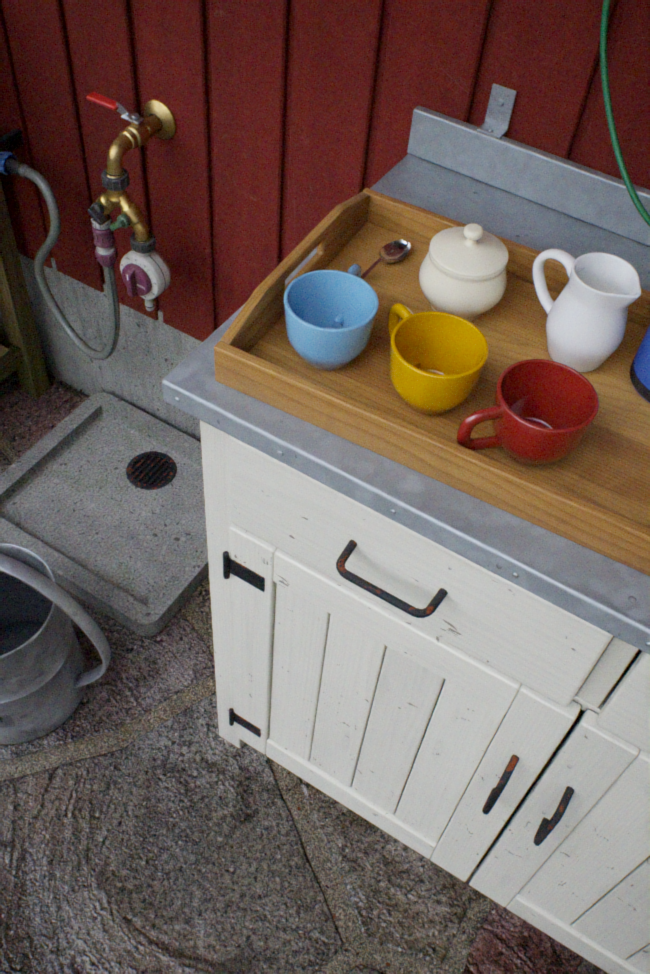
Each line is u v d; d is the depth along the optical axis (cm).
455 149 108.6
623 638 73.1
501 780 96.6
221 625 122.0
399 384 80.2
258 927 134.6
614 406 85.3
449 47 103.3
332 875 140.3
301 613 104.5
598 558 75.0
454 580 83.0
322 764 132.3
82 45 133.4
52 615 136.6
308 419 82.1
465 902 138.7
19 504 176.3
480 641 87.3
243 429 82.8
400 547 84.2
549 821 96.1
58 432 185.1
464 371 84.0
